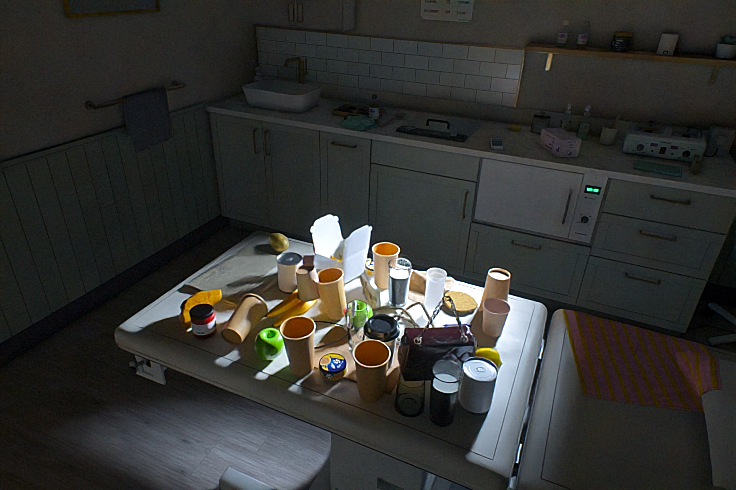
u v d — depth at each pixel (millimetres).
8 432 1999
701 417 1223
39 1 2111
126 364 2337
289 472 1868
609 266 2492
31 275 2329
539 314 1574
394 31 3016
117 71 2506
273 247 1831
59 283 2467
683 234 2291
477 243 2741
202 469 1870
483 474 1085
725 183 2193
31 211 2262
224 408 2123
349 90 3282
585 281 2576
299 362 1271
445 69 2979
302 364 1277
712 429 1126
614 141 2692
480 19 2794
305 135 2903
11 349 2328
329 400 1234
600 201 2379
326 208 3061
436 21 2893
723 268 2824
